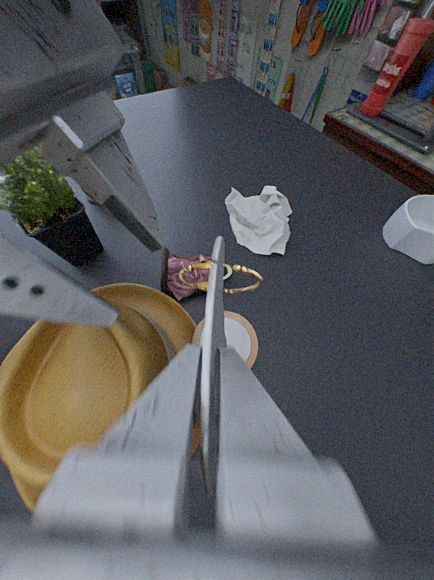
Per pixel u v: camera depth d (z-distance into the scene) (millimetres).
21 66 54
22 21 55
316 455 246
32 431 173
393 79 576
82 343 202
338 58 968
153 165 514
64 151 75
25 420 176
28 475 153
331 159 545
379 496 229
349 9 814
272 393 276
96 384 183
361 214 447
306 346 307
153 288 348
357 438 255
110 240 396
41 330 200
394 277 370
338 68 985
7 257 57
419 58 685
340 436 255
